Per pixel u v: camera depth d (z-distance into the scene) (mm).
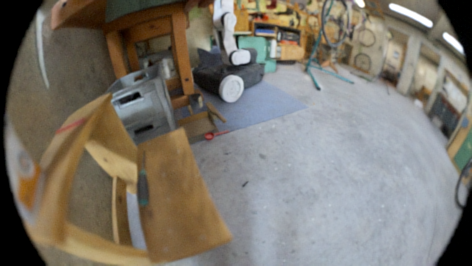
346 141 674
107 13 132
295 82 1406
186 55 772
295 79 1494
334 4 2211
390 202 323
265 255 299
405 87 1851
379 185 414
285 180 517
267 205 439
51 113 110
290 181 511
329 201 420
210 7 1298
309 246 302
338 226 333
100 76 444
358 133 728
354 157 576
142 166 289
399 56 2603
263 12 1385
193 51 1820
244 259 292
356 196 409
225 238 193
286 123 811
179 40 686
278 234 353
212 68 1218
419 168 378
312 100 1069
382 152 574
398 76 2384
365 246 229
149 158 331
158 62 778
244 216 410
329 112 925
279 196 464
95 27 271
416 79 2142
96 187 273
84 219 145
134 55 870
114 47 470
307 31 2398
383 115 947
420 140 597
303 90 1233
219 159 608
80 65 249
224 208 433
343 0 695
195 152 639
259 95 1101
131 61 885
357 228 301
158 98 474
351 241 270
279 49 1858
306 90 1238
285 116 870
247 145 674
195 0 428
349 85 1568
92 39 299
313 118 856
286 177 527
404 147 571
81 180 206
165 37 1463
